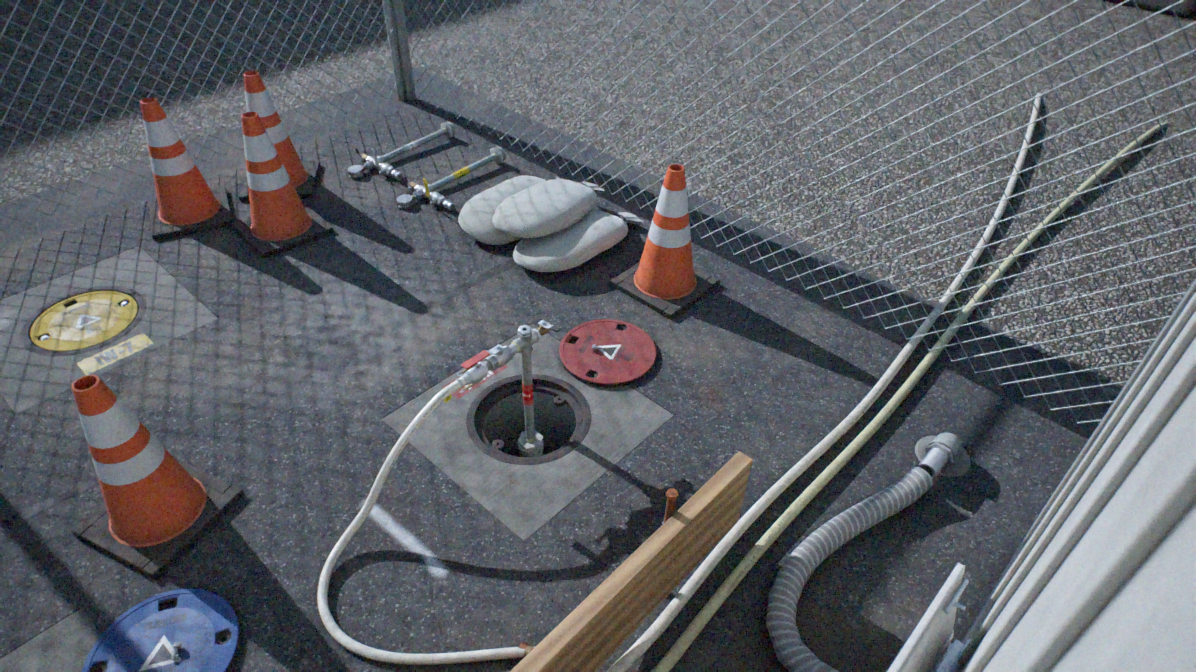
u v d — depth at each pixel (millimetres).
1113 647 349
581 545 1896
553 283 2705
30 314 2502
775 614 1698
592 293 2667
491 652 1658
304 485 2012
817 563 1821
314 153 3374
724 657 1683
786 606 1709
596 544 1899
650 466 2091
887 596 1813
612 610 1485
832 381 2364
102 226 2898
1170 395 640
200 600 1742
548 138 3543
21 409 2188
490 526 1931
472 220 2850
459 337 2473
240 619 1727
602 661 1586
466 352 2420
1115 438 1007
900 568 1871
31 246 2788
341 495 1991
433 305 2593
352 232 2914
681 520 1593
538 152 3438
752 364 2413
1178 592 299
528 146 3317
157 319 2500
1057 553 789
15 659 1646
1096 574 425
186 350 2392
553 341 2471
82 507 1942
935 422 2245
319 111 3691
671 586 1706
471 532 1916
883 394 2327
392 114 3689
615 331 2492
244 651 1671
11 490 1976
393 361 2379
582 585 1813
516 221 2693
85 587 1776
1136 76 1718
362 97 3824
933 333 2552
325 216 2993
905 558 1893
